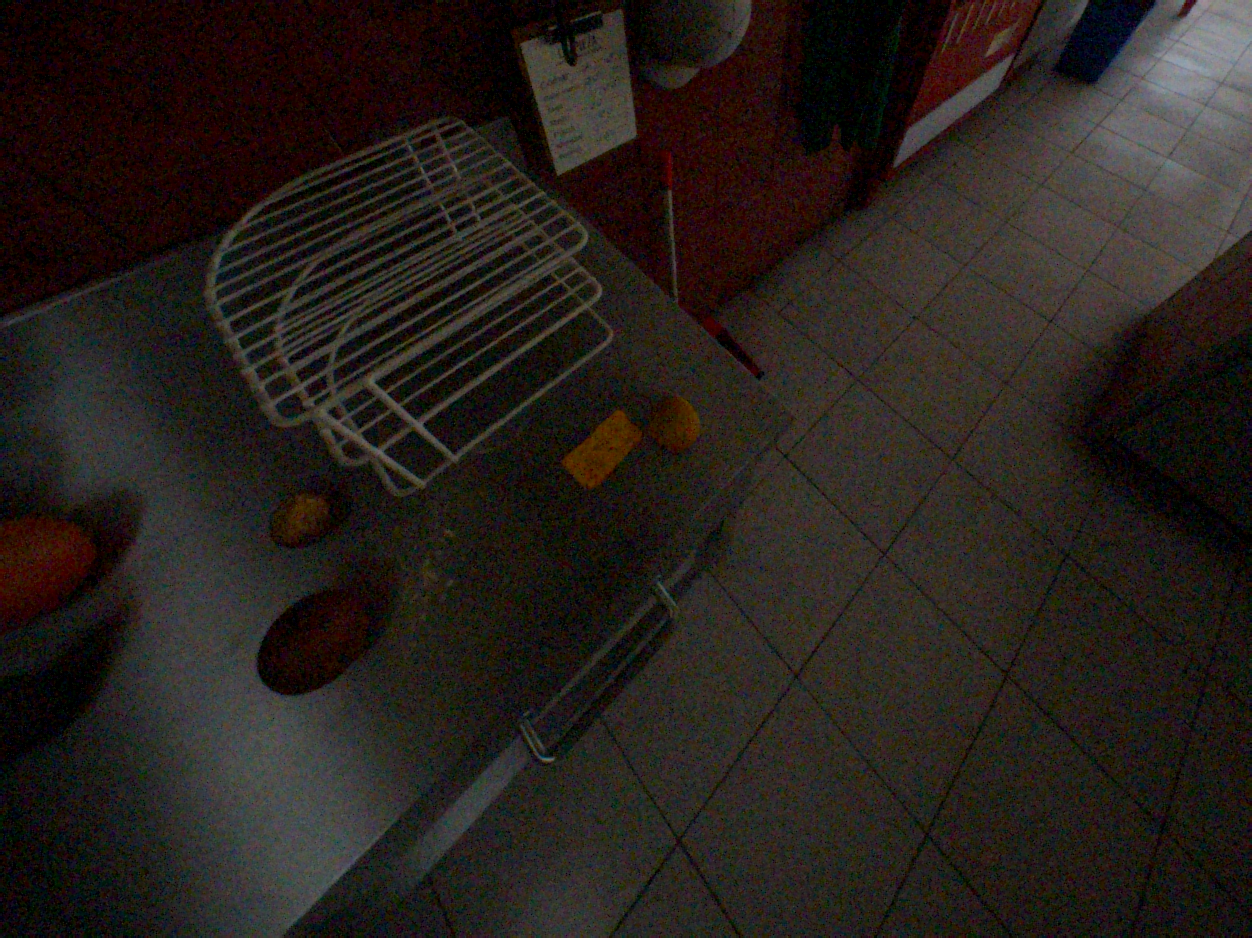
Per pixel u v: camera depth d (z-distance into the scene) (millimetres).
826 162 1622
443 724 388
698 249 1358
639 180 1022
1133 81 2817
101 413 512
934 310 1744
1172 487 1418
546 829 940
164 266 531
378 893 757
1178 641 1192
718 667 1104
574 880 905
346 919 740
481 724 389
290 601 428
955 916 909
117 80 445
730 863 930
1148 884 949
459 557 456
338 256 652
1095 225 2065
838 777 1010
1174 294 1671
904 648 1148
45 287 489
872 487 1362
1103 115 2581
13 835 340
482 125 697
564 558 461
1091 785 1028
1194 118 2622
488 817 944
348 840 349
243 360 372
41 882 329
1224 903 941
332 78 556
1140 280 1895
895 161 1837
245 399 531
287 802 358
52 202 459
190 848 342
